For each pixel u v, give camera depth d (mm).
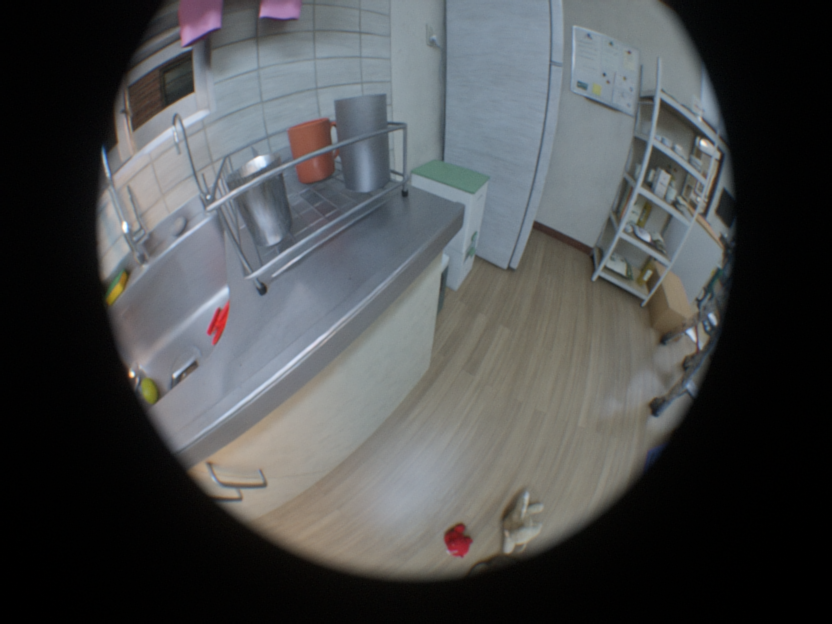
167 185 201
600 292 995
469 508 249
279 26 315
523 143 868
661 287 604
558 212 1436
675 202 454
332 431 251
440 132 1201
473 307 1082
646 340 534
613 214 989
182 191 251
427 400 684
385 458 461
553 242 1495
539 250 1428
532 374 708
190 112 255
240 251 131
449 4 712
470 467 412
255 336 123
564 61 884
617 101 712
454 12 727
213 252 314
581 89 892
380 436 542
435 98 1041
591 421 384
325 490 284
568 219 1386
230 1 144
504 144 941
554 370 689
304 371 122
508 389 677
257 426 104
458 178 926
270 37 313
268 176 137
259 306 149
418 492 335
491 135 969
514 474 336
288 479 153
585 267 1217
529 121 796
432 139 1156
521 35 603
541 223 1592
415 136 1021
